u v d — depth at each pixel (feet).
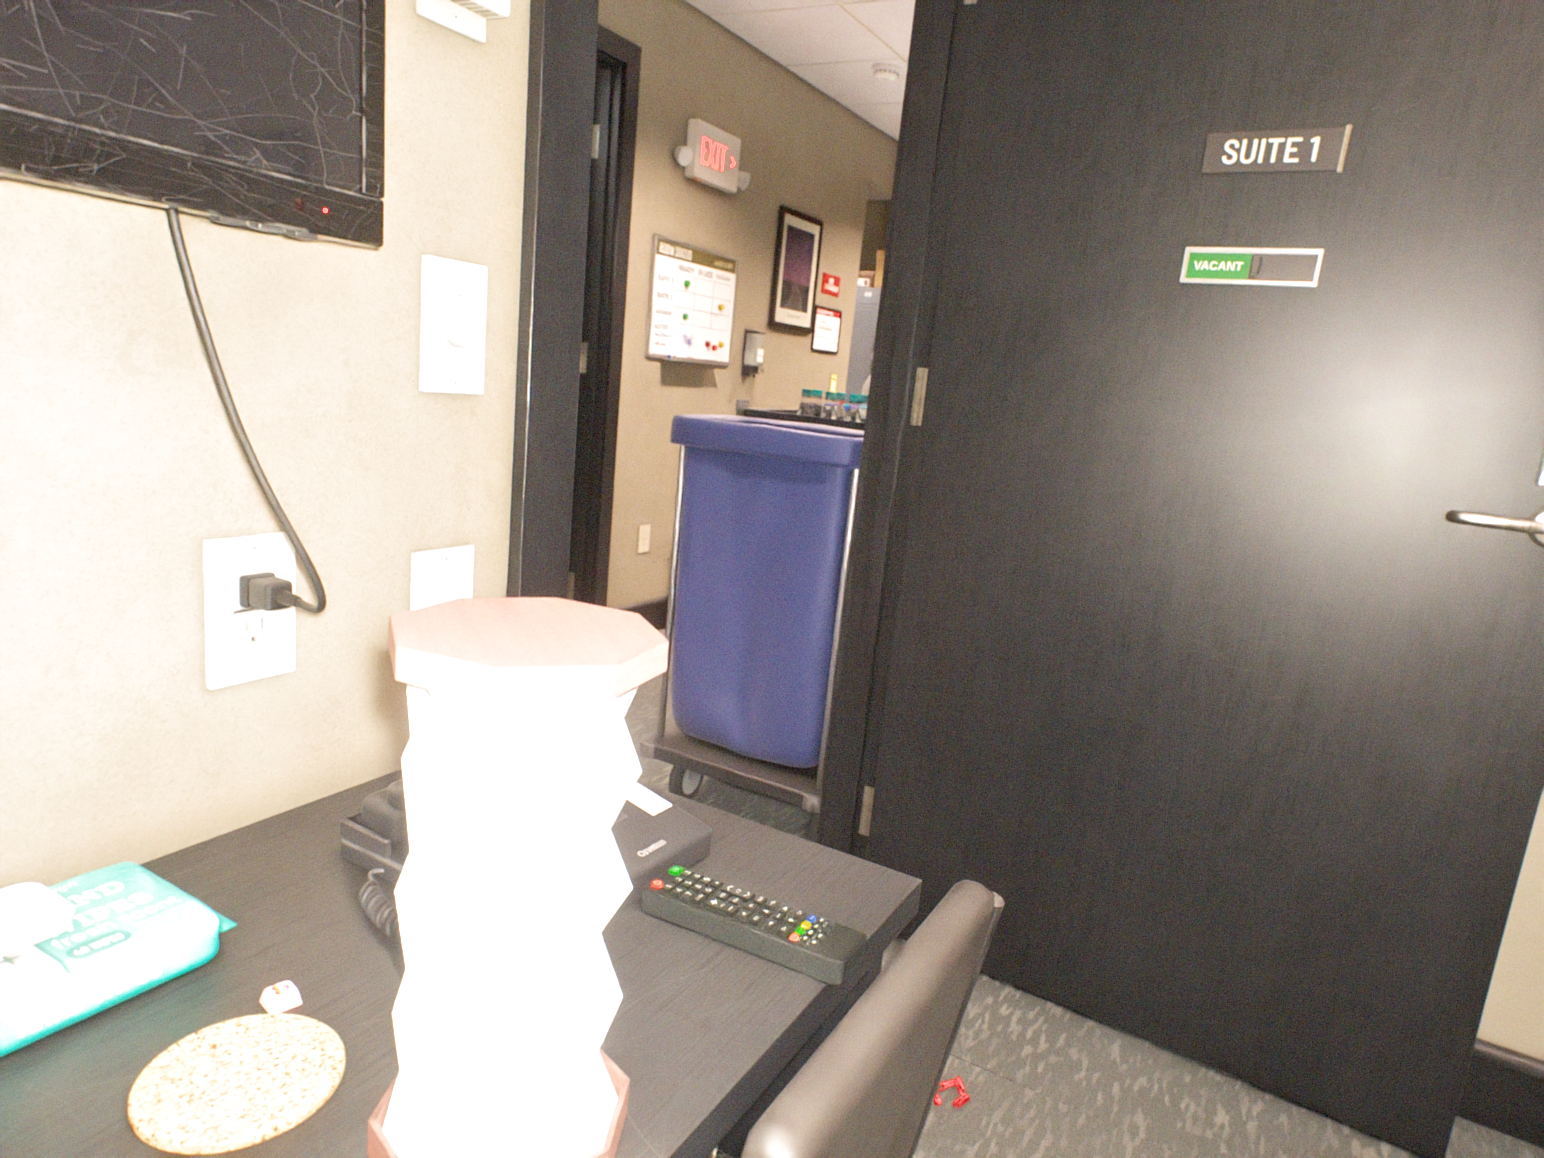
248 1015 1.942
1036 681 6.165
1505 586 4.890
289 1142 1.655
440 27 2.739
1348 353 5.100
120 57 1.879
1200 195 5.358
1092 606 5.928
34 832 2.223
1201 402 5.481
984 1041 5.978
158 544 2.334
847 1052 1.691
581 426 12.552
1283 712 5.466
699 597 7.897
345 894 2.381
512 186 3.062
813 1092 1.589
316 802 2.823
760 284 15.045
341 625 2.815
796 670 7.536
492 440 3.182
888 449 6.617
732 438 7.387
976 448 6.175
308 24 2.175
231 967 2.079
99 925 1.965
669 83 12.345
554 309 3.233
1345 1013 5.504
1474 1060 5.712
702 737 8.134
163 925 1.987
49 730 2.208
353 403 2.714
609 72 11.597
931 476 6.353
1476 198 4.762
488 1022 1.495
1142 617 5.787
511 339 3.174
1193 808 5.777
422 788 1.435
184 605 2.414
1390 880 5.306
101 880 2.119
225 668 2.515
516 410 3.235
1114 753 5.972
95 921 1.978
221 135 2.058
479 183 2.950
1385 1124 5.476
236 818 2.645
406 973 1.636
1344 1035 5.521
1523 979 5.593
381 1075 1.819
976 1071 5.710
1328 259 5.095
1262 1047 5.752
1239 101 5.212
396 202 2.717
